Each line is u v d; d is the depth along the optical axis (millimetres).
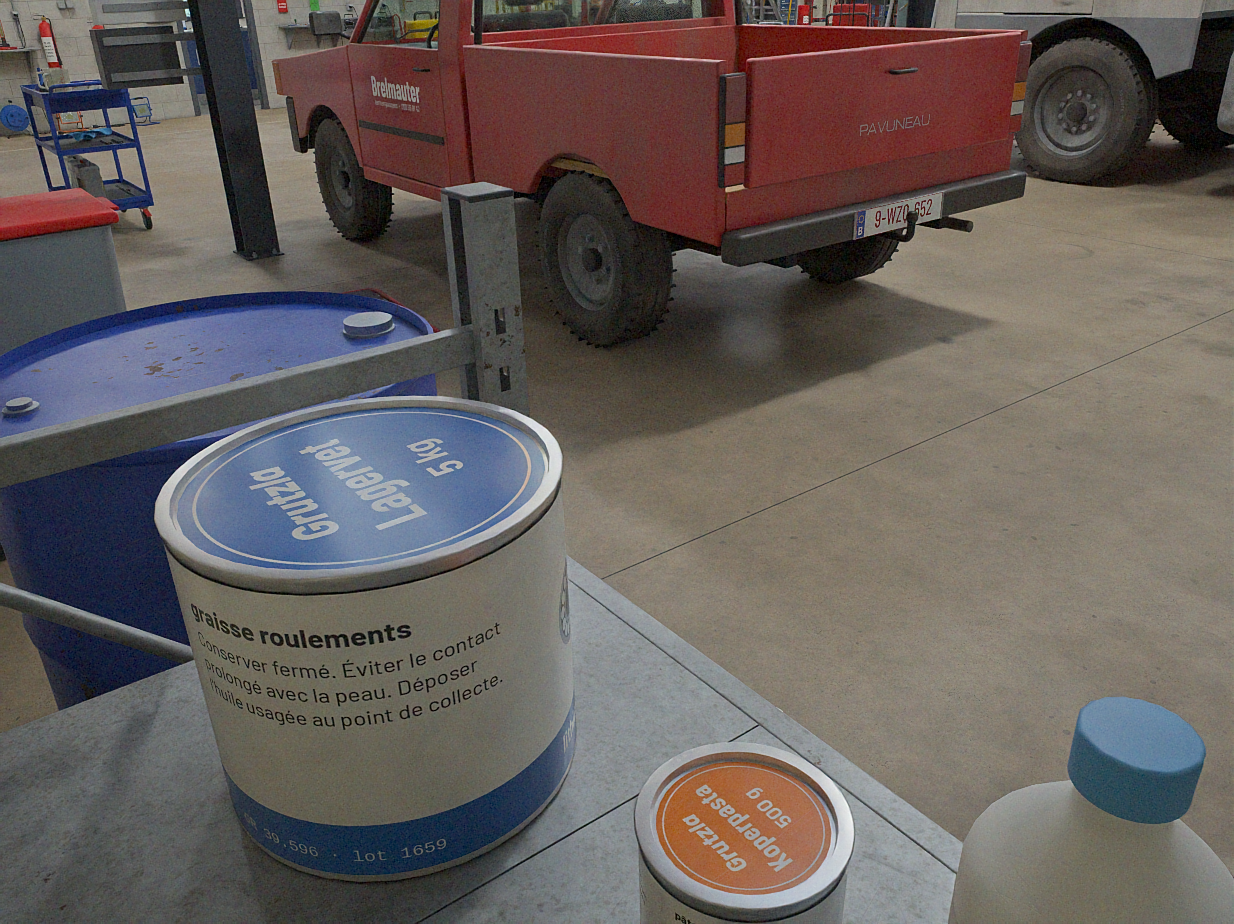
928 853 561
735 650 2359
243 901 547
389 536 505
